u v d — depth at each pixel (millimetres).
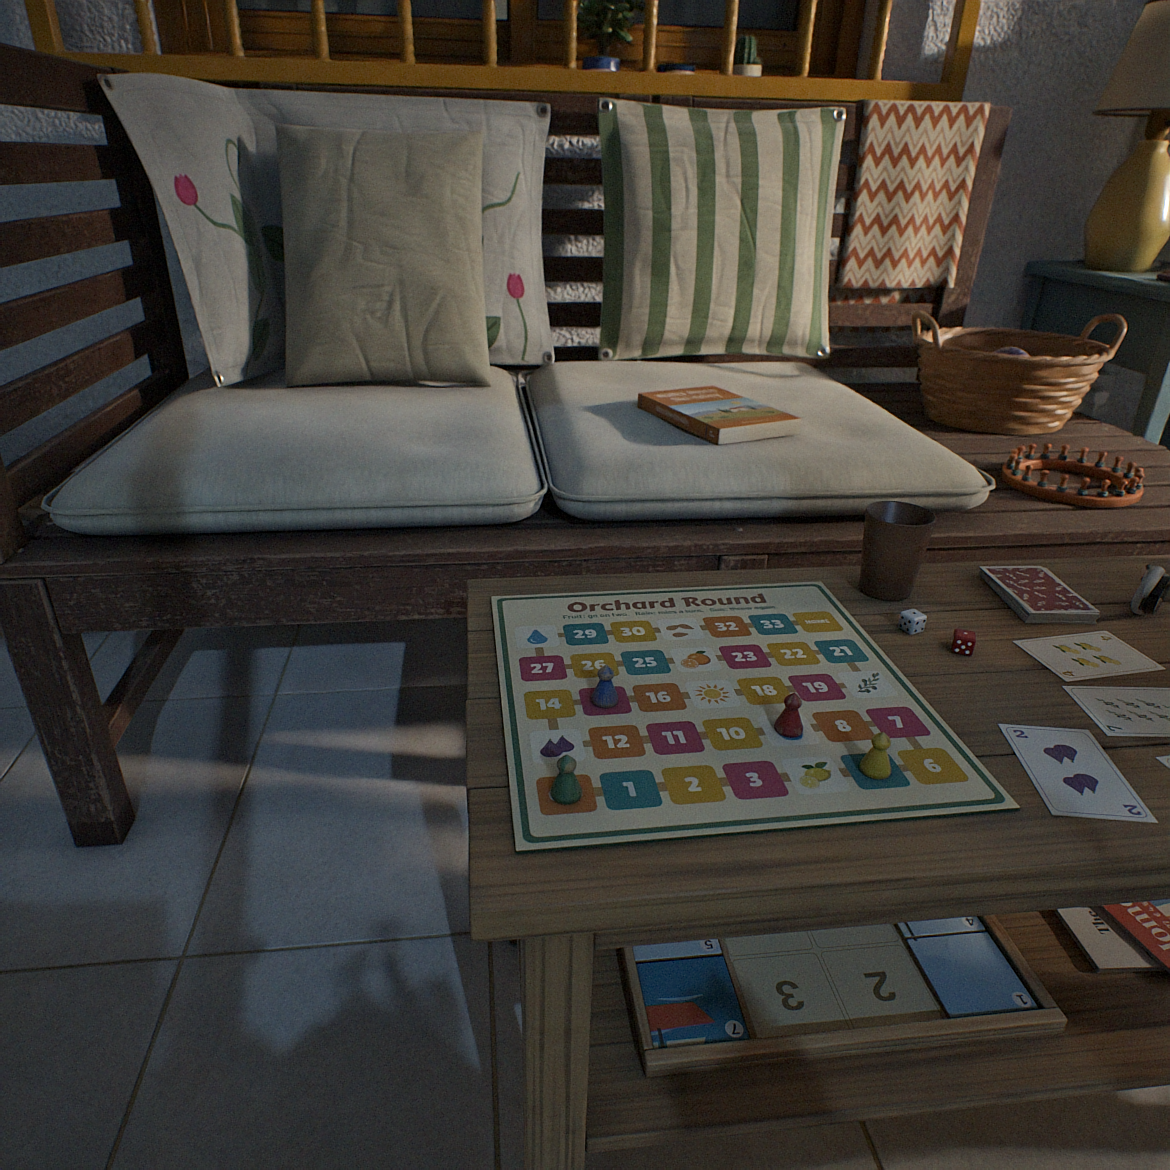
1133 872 478
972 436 1340
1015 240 1691
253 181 1261
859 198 1472
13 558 868
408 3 1344
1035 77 1556
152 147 1095
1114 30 1536
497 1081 785
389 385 1270
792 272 1412
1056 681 634
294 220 1187
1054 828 492
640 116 1340
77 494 876
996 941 719
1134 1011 676
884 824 492
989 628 705
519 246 1355
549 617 700
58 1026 824
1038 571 783
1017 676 639
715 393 1170
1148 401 1417
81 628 905
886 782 521
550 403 1230
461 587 938
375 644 1482
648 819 487
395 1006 852
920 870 460
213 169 1164
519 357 1405
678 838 476
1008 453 1276
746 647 663
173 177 1116
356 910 959
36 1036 815
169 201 1115
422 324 1209
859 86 1472
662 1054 618
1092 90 1578
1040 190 1652
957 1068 630
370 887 989
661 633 680
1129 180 1471
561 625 688
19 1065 789
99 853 1028
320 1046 812
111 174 1127
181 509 875
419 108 1310
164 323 1284
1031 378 1281
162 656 1233
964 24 1447
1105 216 1503
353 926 939
